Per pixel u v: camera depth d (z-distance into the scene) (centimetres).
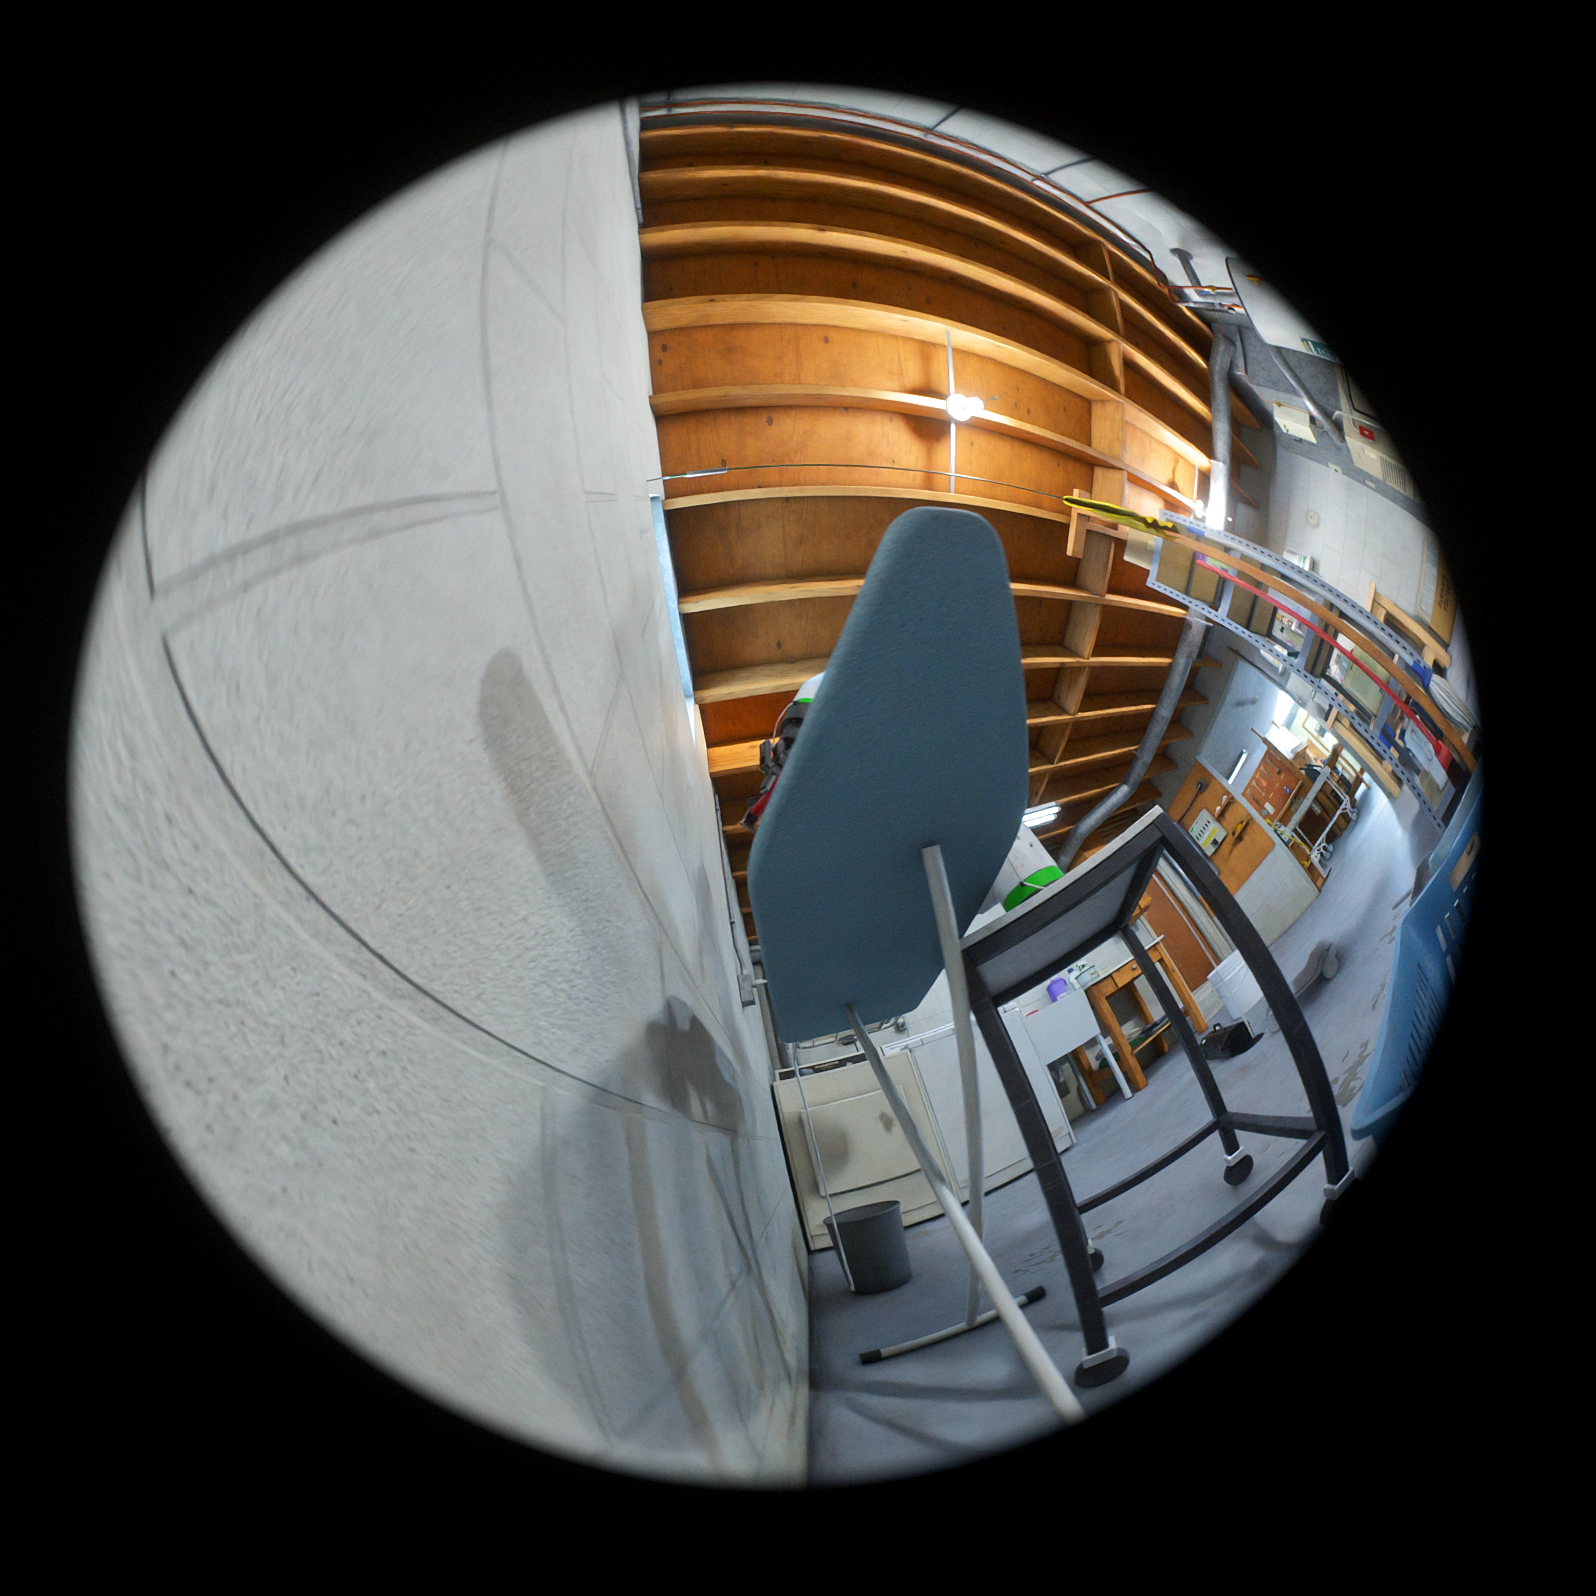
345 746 6.9
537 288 10.5
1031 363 89.6
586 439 30.0
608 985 23.3
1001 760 40.3
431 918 9.6
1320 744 284.8
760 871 44.0
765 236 50.2
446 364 6.9
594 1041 18.7
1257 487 99.9
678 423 113.6
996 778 42.0
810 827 41.0
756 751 205.4
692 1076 36.9
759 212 43.5
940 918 43.9
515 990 13.2
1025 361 89.7
